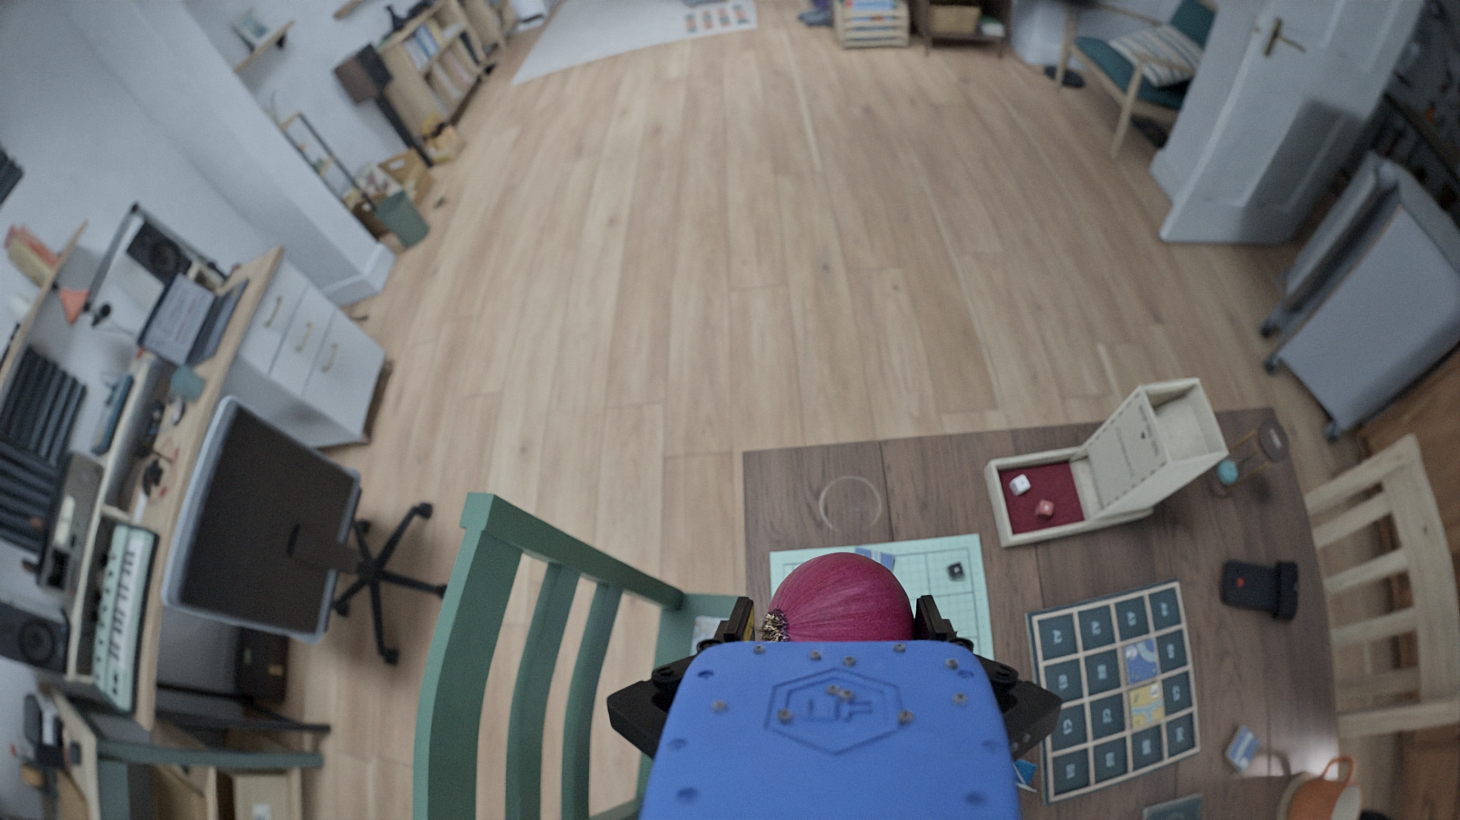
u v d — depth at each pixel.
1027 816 0.415
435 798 0.348
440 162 2.538
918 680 0.143
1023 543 0.539
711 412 1.530
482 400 1.714
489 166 2.397
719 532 1.382
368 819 1.170
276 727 1.093
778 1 2.791
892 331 1.536
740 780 0.109
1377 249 0.603
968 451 0.595
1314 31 0.515
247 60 1.236
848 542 0.579
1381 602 0.786
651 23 2.900
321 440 1.667
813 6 2.679
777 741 0.122
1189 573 0.474
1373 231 0.622
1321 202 1.443
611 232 1.940
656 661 0.835
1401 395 0.808
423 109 2.426
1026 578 0.523
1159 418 0.420
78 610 0.658
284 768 1.153
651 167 2.083
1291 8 0.494
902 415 1.421
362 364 1.682
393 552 1.538
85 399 0.868
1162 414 0.418
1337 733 0.343
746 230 1.812
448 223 2.240
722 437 1.491
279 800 1.072
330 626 1.469
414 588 1.373
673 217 1.910
